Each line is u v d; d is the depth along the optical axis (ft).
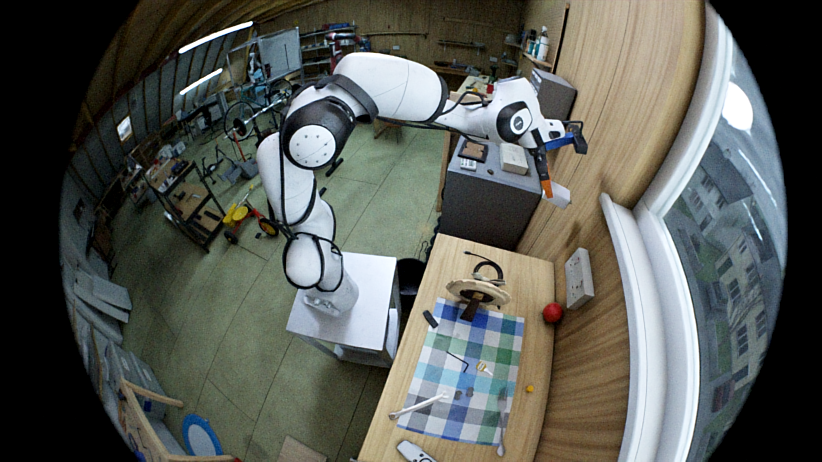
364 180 7.883
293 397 3.461
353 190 7.525
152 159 10.676
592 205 1.816
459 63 12.618
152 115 8.608
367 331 2.413
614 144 1.475
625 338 0.937
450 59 12.559
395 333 4.203
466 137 1.822
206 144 10.922
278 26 11.678
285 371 3.804
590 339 1.314
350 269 2.918
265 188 1.198
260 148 1.059
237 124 5.576
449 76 13.527
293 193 1.260
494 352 1.821
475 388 1.613
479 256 2.481
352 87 0.919
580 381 1.199
